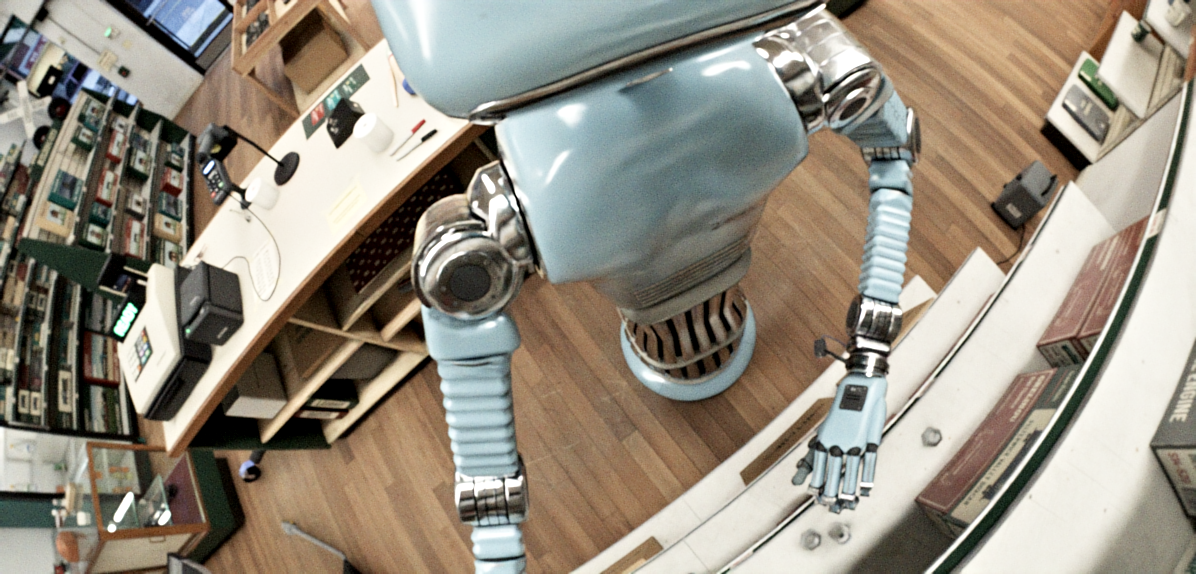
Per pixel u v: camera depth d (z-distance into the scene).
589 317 1.719
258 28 2.122
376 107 1.094
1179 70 0.704
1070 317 0.482
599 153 0.269
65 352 1.965
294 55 2.346
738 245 0.487
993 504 0.244
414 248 0.333
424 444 1.708
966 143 1.550
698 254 0.451
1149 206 0.662
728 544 0.924
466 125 0.970
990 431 0.489
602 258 0.341
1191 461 0.138
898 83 1.719
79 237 1.627
